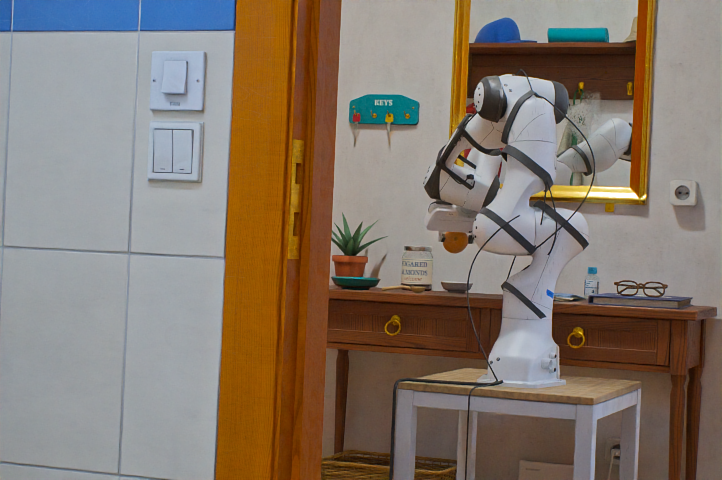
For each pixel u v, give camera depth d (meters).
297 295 2.101
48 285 2.186
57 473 2.177
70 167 2.175
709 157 4.146
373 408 4.475
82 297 2.166
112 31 2.157
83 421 2.162
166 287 2.119
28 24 2.203
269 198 2.059
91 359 2.159
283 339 2.064
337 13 2.192
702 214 4.151
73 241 2.172
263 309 2.059
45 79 2.192
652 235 4.197
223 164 2.091
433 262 4.417
